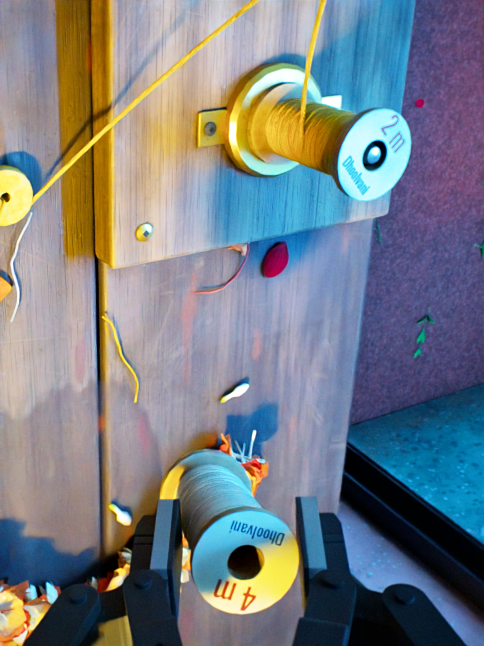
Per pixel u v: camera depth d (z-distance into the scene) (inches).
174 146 13.97
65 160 14.01
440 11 53.20
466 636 45.70
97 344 16.00
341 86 15.04
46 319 14.97
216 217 14.87
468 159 59.12
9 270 14.30
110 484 17.05
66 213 14.38
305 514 10.89
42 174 13.92
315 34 11.31
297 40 14.28
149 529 11.18
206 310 16.50
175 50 13.34
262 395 18.03
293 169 15.24
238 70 13.98
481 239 62.80
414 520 53.94
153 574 10.11
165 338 16.30
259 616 20.77
